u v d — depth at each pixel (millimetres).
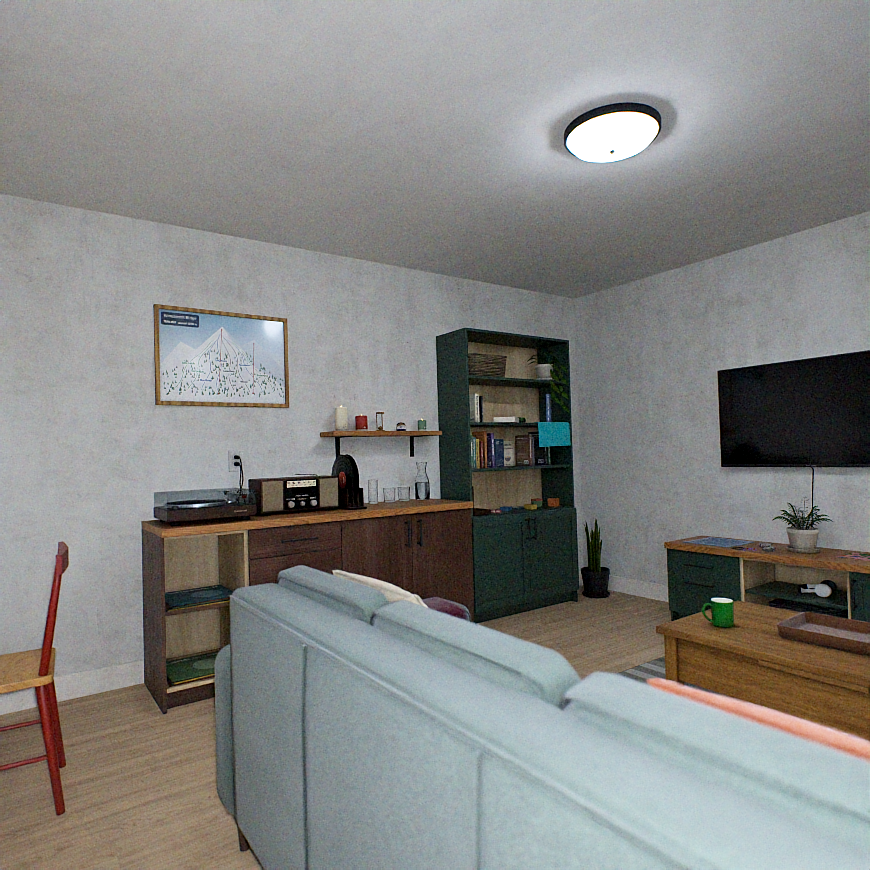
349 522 3281
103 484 3058
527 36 1877
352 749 1051
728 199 3168
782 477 3781
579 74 2075
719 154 2675
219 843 1799
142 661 3120
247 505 3019
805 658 1930
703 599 3764
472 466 4125
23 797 2079
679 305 4350
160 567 2744
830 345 3552
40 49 1871
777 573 3779
